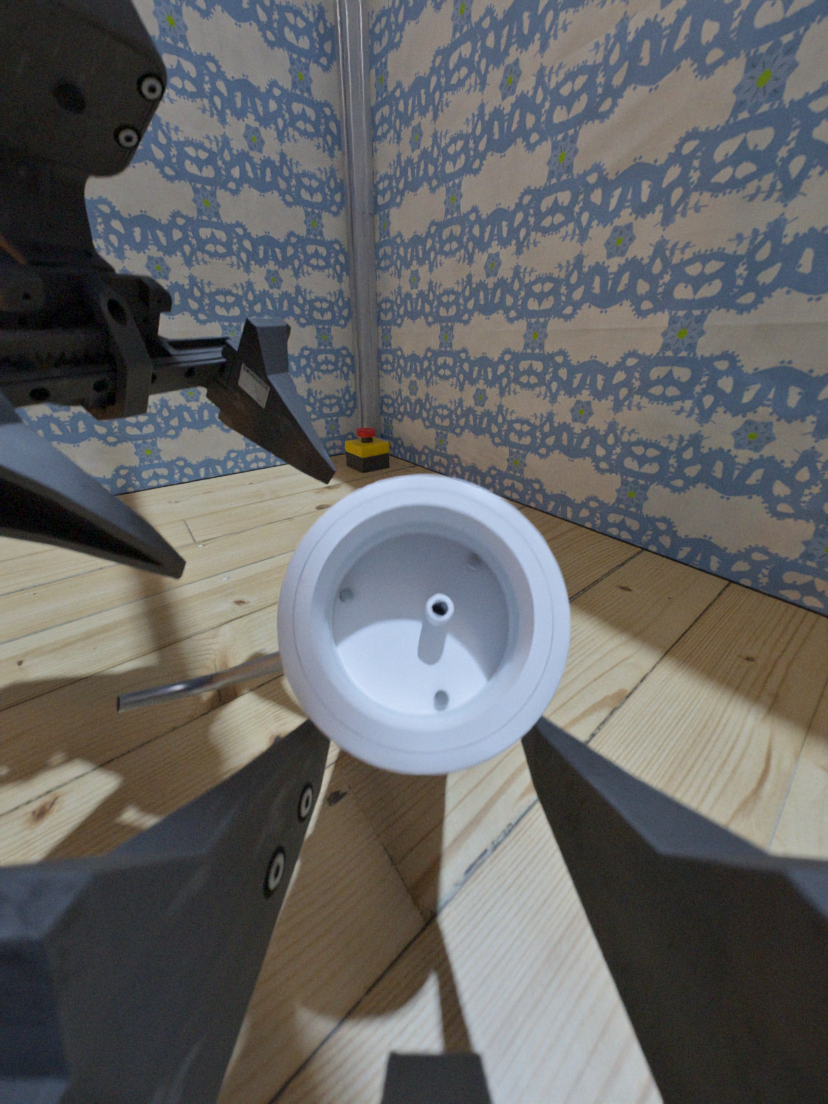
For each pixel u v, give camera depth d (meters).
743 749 0.245
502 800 0.217
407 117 0.573
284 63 0.567
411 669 0.112
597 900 0.073
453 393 0.659
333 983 0.156
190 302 0.603
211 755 0.240
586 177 0.413
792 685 0.291
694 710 0.271
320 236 0.682
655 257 0.386
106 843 0.198
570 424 0.507
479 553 0.119
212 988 0.060
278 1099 0.132
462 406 0.651
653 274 0.391
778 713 0.269
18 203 0.120
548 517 0.567
